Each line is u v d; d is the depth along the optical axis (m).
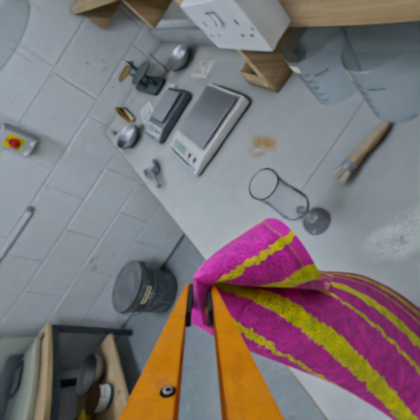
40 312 1.894
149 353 2.006
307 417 1.247
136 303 1.833
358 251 0.487
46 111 1.477
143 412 0.062
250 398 0.066
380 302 0.256
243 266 0.141
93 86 1.541
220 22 0.387
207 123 0.881
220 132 0.839
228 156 0.822
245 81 0.917
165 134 1.108
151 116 1.216
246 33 0.378
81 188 1.716
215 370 1.618
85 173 1.694
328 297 0.204
